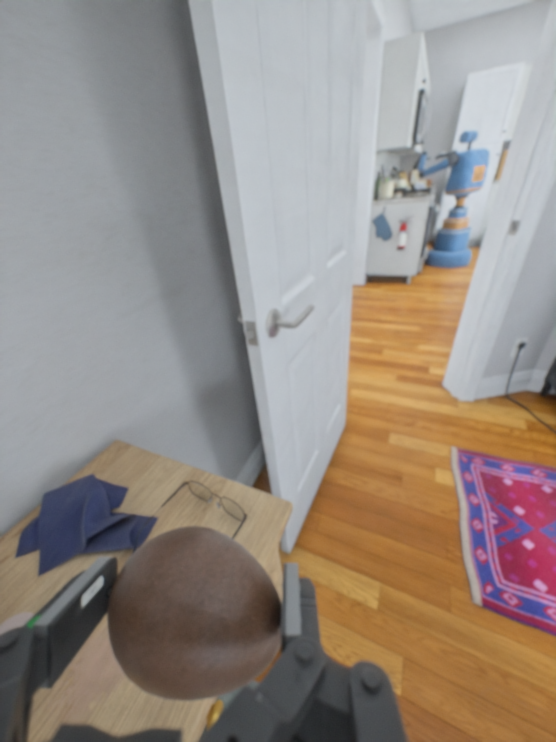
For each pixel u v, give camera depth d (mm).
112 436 665
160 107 645
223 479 534
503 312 1428
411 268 3462
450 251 3936
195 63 713
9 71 421
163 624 107
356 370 2115
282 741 70
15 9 417
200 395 935
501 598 944
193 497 509
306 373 909
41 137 464
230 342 1044
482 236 4695
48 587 411
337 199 873
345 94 780
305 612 110
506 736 730
